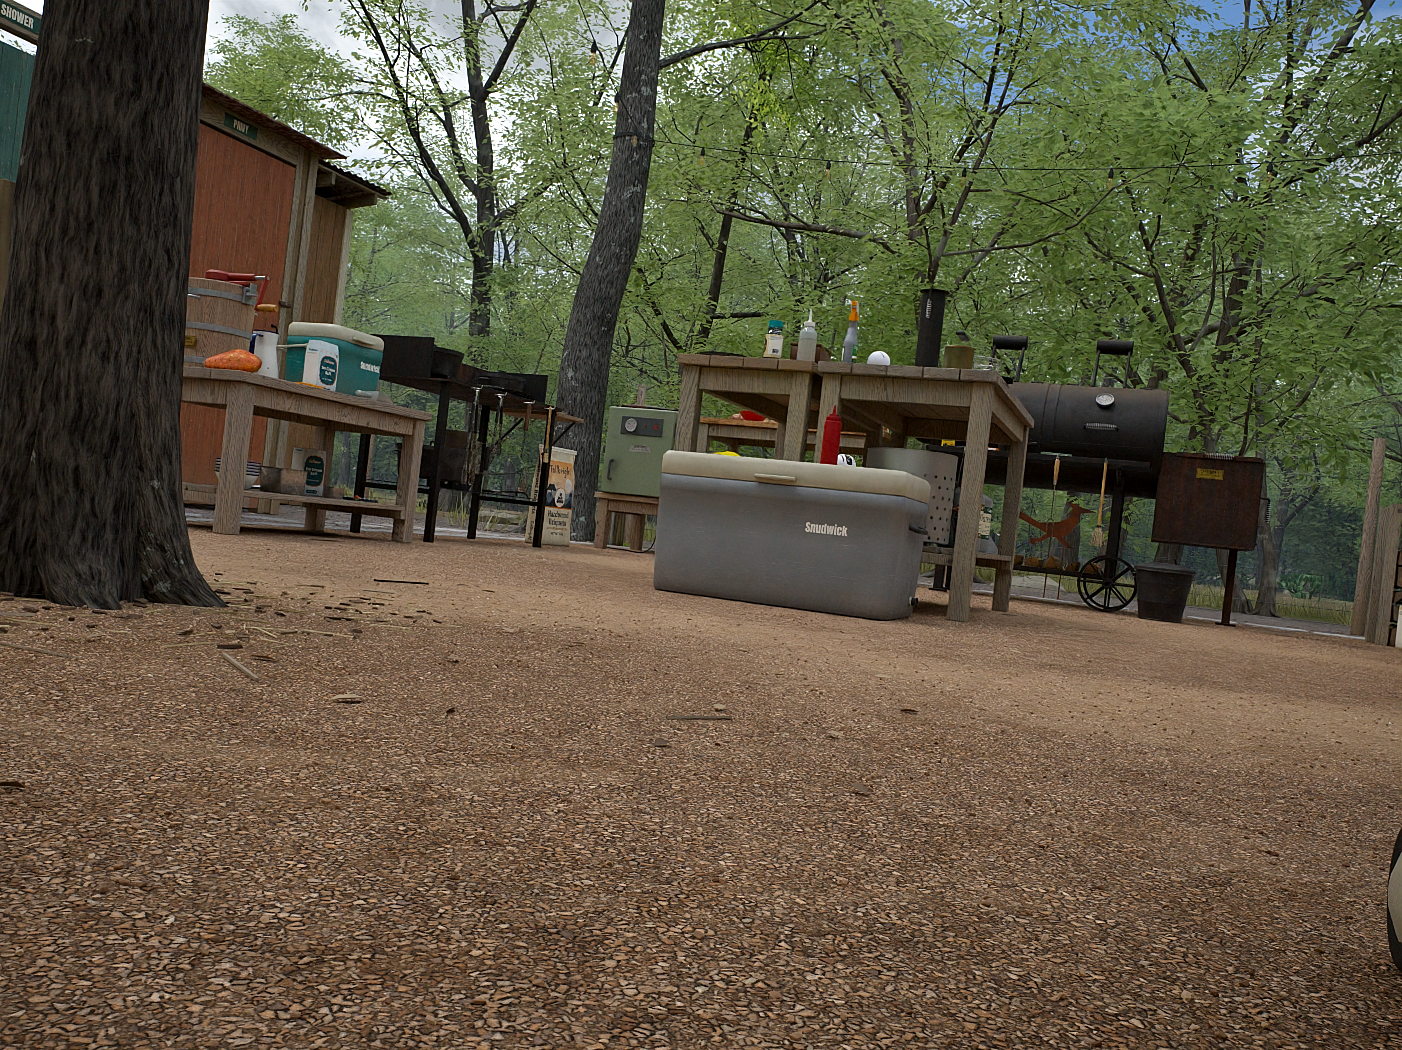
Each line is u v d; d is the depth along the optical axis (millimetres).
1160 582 5879
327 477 5273
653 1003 541
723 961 603
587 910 657
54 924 553
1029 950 674
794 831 884
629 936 623
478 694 1340
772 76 11572
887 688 1836
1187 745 1581
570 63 10717
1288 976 680
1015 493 4958
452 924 612
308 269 9416
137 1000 485
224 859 673
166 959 528
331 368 4686
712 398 10954
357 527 5532
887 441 7135
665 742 1164
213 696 1152
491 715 1220
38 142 1783
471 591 2820
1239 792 1267
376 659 1525
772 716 1425
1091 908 771
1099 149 10395
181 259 1910
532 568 4163
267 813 774
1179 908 794
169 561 1874
